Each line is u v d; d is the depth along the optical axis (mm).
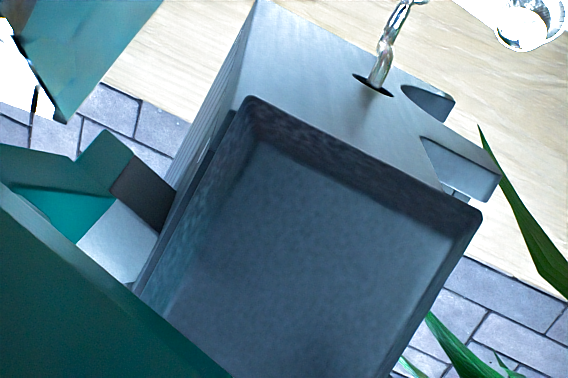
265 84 136
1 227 85
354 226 112
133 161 136
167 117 1985
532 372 2093
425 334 2137
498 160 517
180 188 134
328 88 156
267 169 111
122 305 89
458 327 2086
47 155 120
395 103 174
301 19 211
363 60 202
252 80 134
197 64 548
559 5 379
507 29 382
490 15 393
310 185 111
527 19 376
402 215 112
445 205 115
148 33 546
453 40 479
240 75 134
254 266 114
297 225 112
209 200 114
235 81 132
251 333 116
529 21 376
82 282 87
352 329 116
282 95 135
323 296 115
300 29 198
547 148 501
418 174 132
